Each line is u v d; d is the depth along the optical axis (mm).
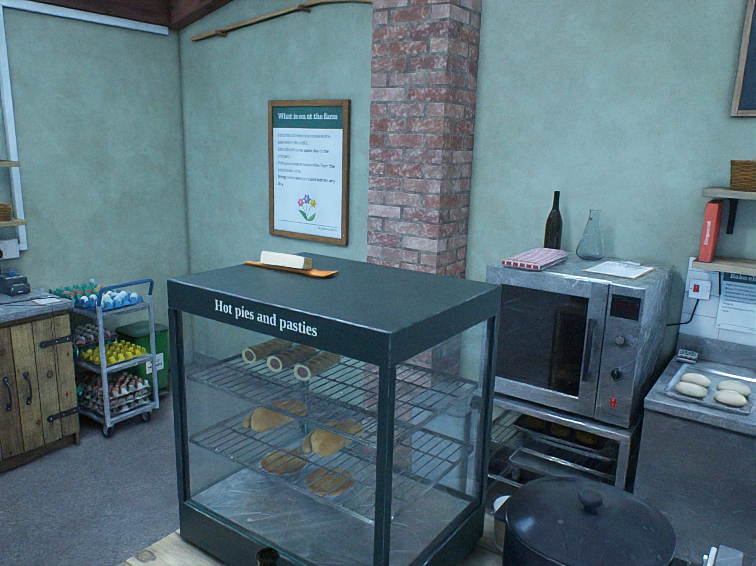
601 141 2924
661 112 2755
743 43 2520
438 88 2994
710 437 2270
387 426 1034
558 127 3028
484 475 1435
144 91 4319
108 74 4085
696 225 2753
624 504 1149
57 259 3995
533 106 3081
